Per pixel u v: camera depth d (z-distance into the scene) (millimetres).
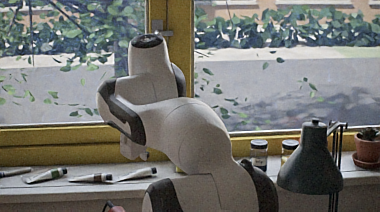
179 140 1121
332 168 1453
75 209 1880
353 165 1994
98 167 1977
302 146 1468
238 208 1080
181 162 1123
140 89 1401
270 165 1997
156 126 1216
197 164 1113
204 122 1127
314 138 1450
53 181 1879
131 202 1896
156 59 1434
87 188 1839
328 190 1434
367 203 1998
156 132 1217
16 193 1801
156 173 1917
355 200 1989
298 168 1449
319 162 1444
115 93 1382
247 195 1089
